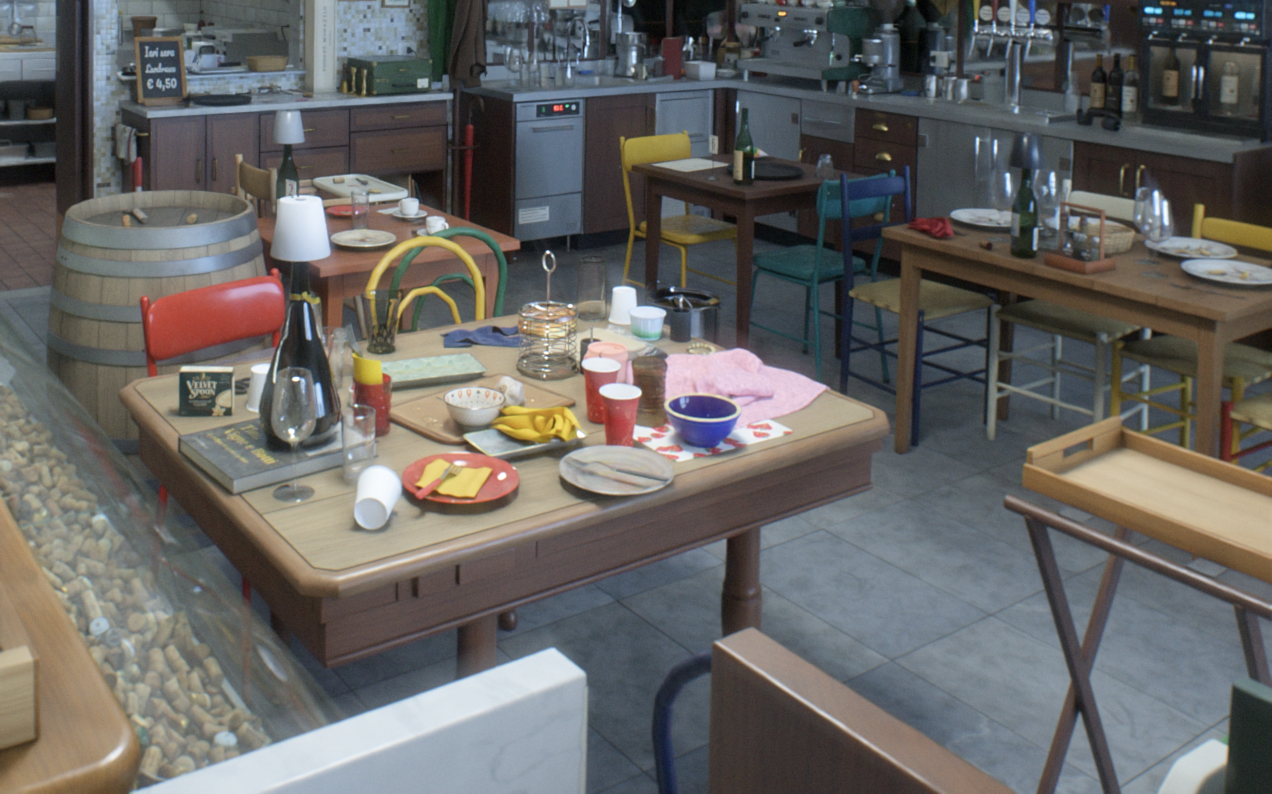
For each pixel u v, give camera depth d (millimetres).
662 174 5443
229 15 9695
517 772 828
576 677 853
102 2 6320
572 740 853
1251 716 745
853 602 3405
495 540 2083
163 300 3182
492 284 4170
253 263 3759
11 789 792
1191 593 3447
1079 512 2090
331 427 2364
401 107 6758
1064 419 4754
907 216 4977
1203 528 2009
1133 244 4188
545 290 6467
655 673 3061
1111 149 5701
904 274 4393
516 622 3249
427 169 6862
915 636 3234
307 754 764
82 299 3557
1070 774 2675
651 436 2511
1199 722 2855
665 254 7253
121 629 2006
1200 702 2934
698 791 2623
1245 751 747
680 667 1600
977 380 4727
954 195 6419
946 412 4823
